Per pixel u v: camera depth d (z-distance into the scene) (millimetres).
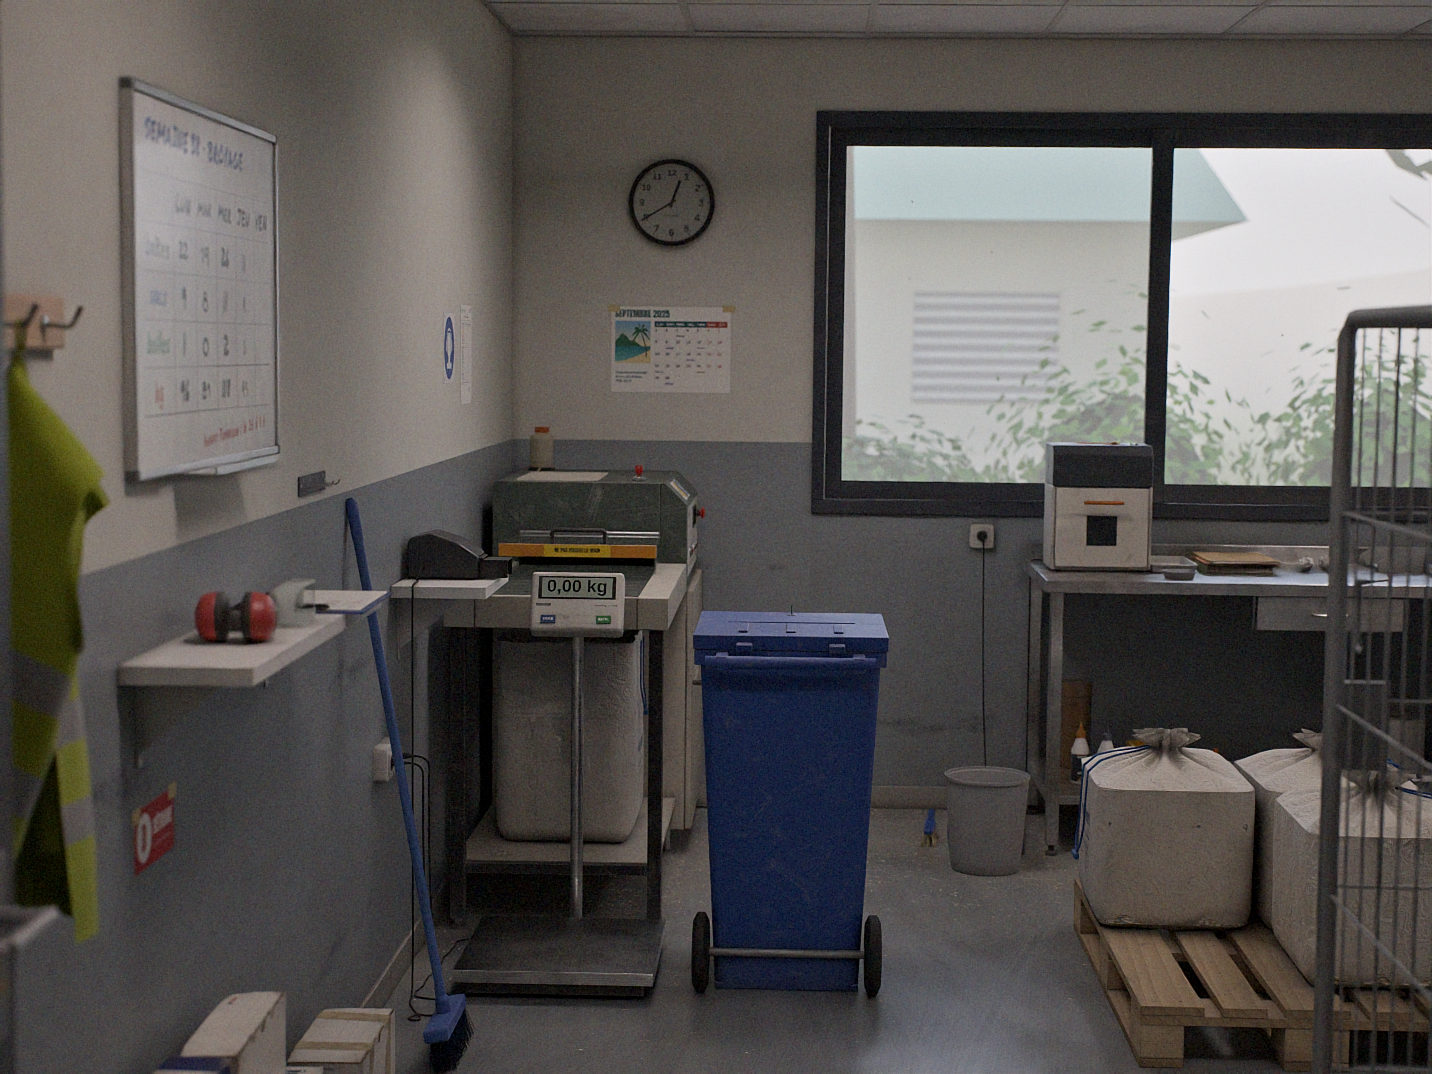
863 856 5497
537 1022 5263
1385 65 7473
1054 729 7011
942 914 6306
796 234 7595
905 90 7539
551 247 7630
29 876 2728
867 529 7673
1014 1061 5015
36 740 2628
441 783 6251
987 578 7673
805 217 7589
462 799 6057
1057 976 5697
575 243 7625
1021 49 7513
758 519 7684
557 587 5883
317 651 4606
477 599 5977
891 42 7527
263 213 4036
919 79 7534
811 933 5523
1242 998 5038
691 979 5632
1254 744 7688
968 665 7702
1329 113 7494
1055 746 7016
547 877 6692
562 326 7652
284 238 4264
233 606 3789
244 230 3900
